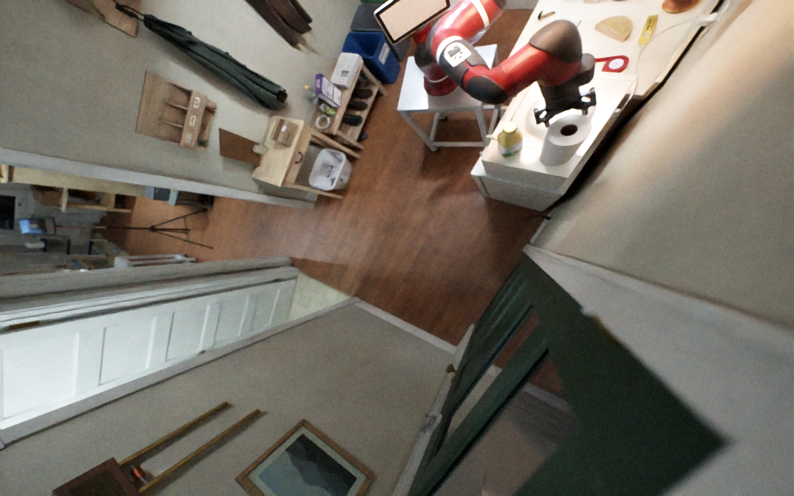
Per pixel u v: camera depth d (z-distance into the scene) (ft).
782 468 0.332
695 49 2.572
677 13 3.009
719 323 0.512
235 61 4.738
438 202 7.317
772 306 0.513
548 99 2.071
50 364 4.722
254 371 4.425
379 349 6.195
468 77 1.950
